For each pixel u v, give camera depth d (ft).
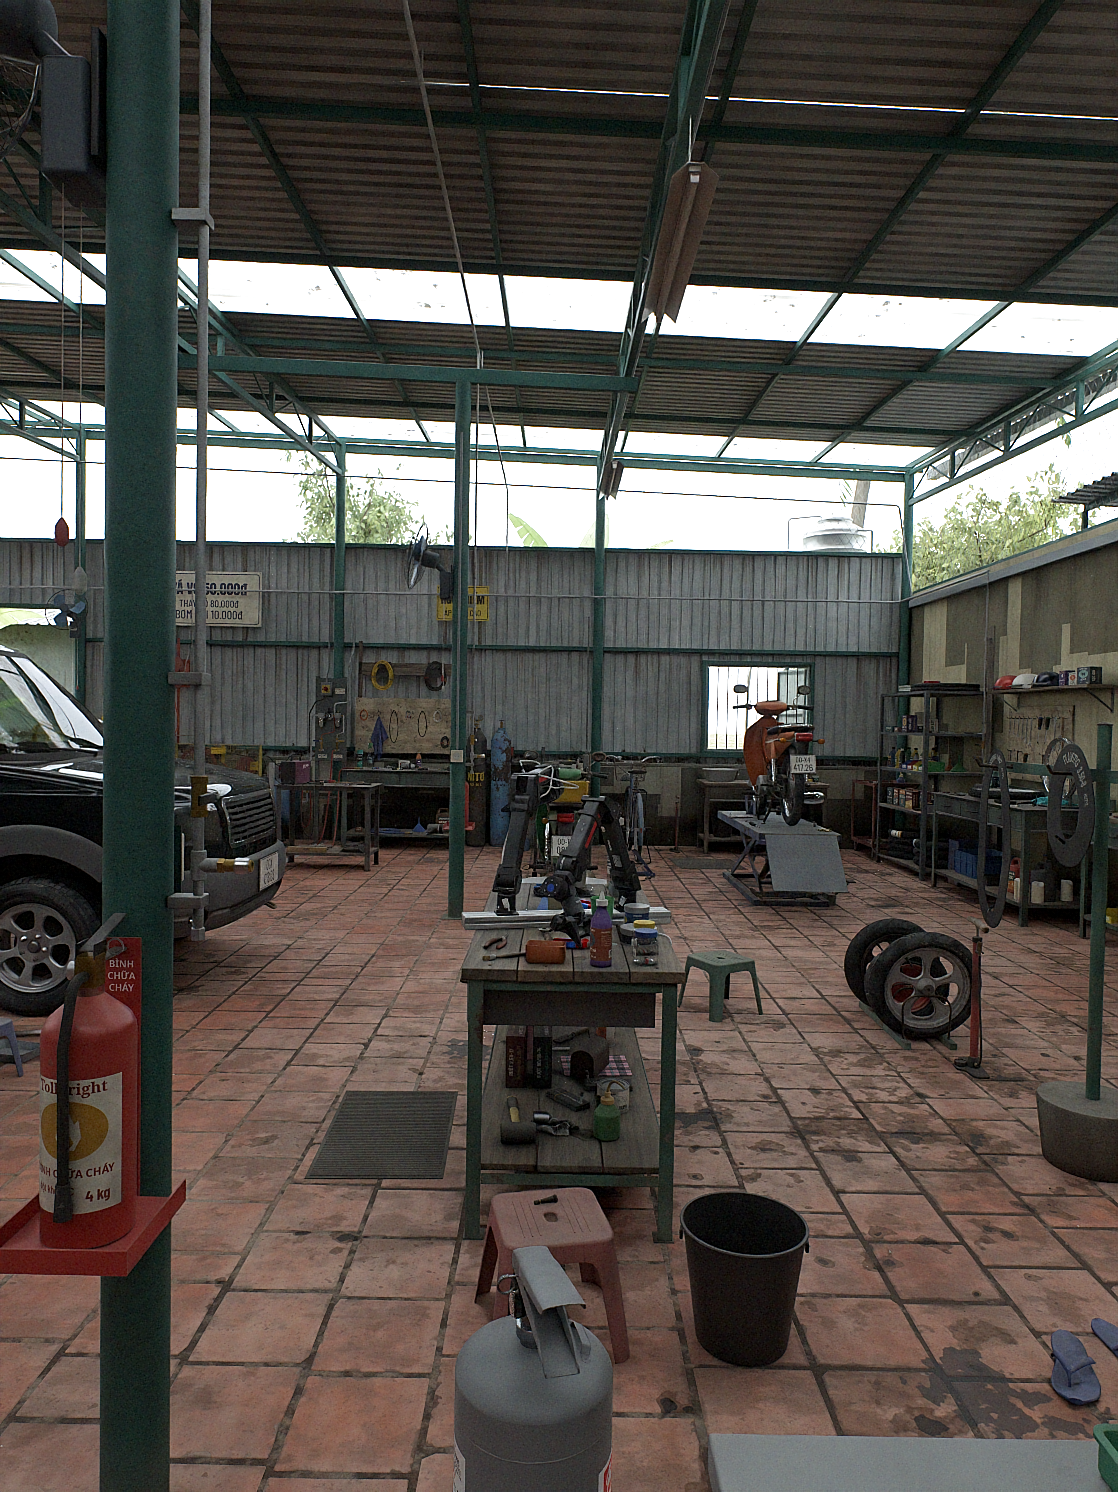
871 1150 10.528
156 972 5.209
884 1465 2.366
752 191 16.920
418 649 36.688
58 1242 4.587
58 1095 4.495
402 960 18.469
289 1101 11.589
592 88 14.130
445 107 14.876
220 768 18.675
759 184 16.586
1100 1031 10.208
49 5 5.170
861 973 15.387
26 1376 6.703
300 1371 6.803
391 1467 5.947
